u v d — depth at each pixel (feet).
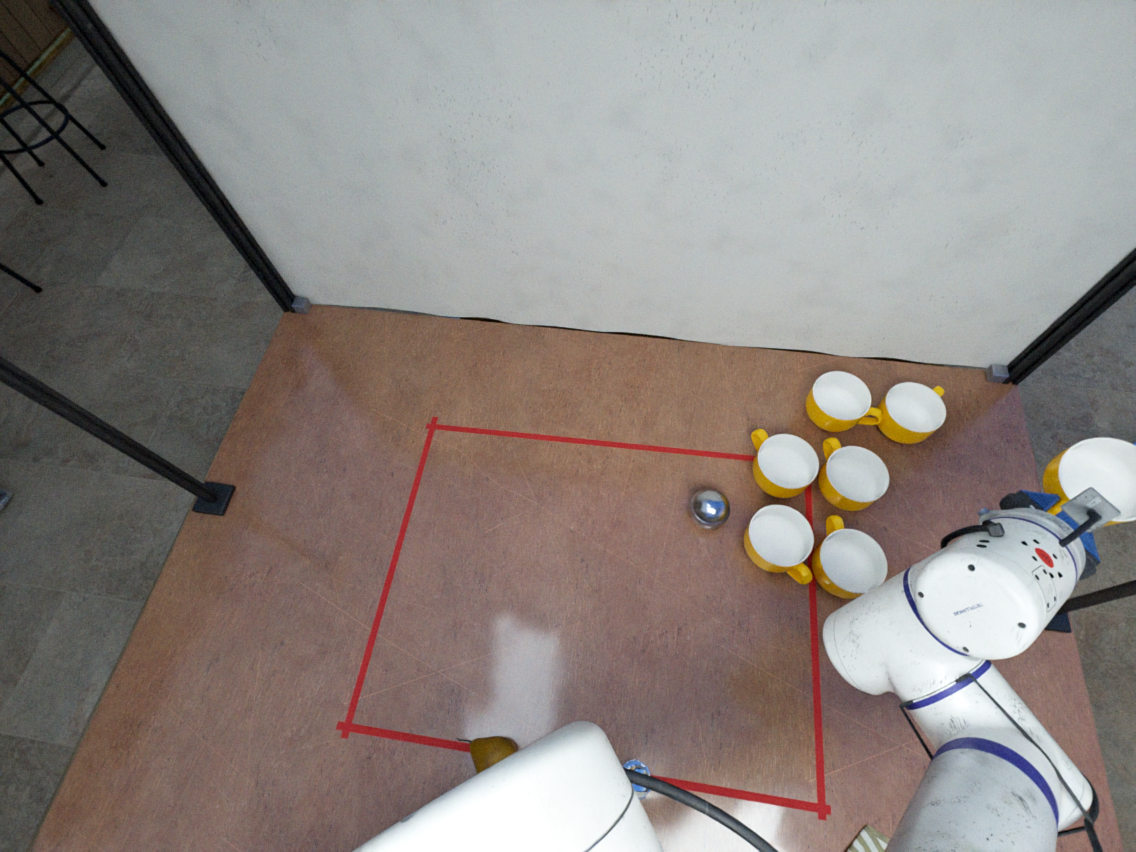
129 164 9.508
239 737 3.134
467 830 0.690
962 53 2.335
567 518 3.634
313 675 3.265
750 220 3.199
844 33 2.324
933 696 1.982
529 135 2.941
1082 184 2.747
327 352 4.280
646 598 3.394
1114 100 2.411
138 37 2.782
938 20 2.240
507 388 4.084
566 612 3.374
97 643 6.046
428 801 2.970
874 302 3.609
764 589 3.395
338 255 3.978
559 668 3.237
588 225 3.406
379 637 3.346
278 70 2.838
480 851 0.681
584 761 0.796
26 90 10.151
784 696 3.134
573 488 3.724
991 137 2.605
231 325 7.906
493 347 4.249
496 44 2.562
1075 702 3.073
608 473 3.763
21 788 5.465
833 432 3.841
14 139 9.909
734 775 2.976
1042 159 2.674
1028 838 1.440
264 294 8.138
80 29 2.684
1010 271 3.256
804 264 3.423
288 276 4.244
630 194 3.175
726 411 3.941
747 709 3.112
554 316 4.217
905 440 3.672
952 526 3.527
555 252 3.646
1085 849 2.788
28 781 5.490
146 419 7.270
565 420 3.952
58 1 2.576
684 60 2.515
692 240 3.398
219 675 3.282
